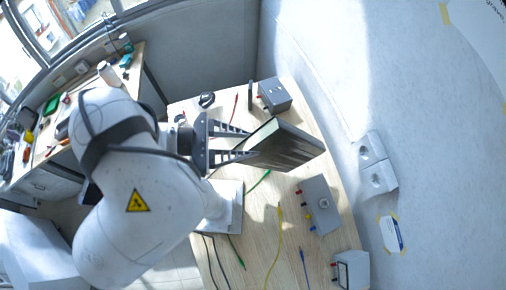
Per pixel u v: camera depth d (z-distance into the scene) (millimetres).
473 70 103
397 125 344
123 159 105
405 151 336
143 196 110
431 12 131
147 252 113
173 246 133
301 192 582
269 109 685
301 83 780
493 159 97
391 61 295
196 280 1192
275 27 814
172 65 1131
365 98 430
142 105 229
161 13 728
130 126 111
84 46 641
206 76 1359
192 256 1259
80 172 1137
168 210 116
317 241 554
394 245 400
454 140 191
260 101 725
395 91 318
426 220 281
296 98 737
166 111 1586
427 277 247
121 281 105
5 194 569
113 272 98
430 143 256
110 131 99
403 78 281
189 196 127
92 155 92
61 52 583
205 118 385
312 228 543
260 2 851
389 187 374
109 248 98
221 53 1185
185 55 1093
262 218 578
